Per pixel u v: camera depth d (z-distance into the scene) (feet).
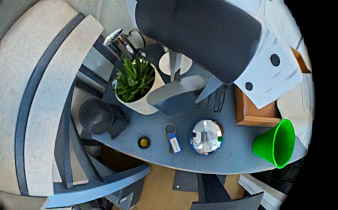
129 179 1.937
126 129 1.021
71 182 0.866
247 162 0.364
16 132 0.362
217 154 0.541
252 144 0.393
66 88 0.777
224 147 0.531
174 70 0.427
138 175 2.296
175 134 0.765
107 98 1.354
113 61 1.806
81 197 0.863
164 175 2.689
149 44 1.367
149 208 2.293
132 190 2.238
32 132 0.470
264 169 0.218
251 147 0.390
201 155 0.563
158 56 1.179
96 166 2.372
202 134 0.544
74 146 2.065
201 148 0.533
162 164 0.723
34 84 0.545
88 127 0.712
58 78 0.696
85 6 0.729
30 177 0.323
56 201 0.515
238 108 0.518
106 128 0.823
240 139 0.475
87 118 0.699
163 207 2.130
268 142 0.195
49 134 0.614
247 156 0.385
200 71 0.844
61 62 0.699
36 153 0.464
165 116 0.872
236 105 0.562
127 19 1.045
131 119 1.036
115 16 1.008
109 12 0.945
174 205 2.021
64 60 0.723
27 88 0.484
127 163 3.467
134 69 0.779
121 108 1.158
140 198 2.626
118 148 0.981
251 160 0.347
